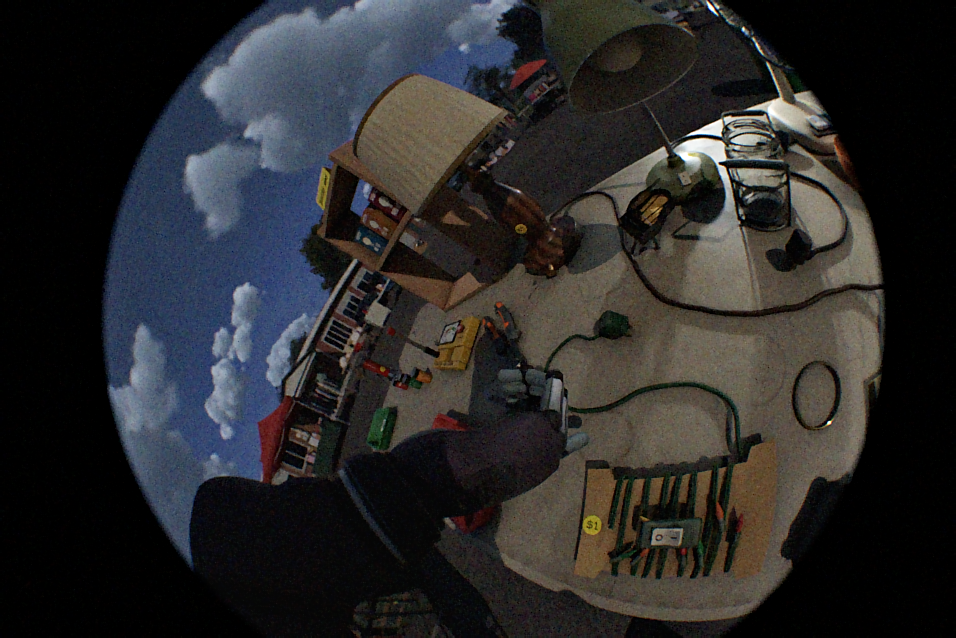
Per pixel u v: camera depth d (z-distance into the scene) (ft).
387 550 0.194
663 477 0.453
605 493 0.558
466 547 3.208
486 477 0.328
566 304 1.243
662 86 0.328
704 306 0.614
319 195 1.694
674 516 0.347
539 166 11.115
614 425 0.724
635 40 0.190
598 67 0.315
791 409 0.236
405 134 0.772
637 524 0.419
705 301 0.629
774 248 0.402
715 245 0.646
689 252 0.749
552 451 0.400
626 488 0.519
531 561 0.598
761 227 0.459
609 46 0.227
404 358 3.315
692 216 0.779
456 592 2.525
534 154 13.532
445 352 1.973
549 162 10.218
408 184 0.954
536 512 0.740
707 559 0.187
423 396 2.130
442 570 3.127
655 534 0.317
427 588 2.950
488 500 0.337
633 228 0.918
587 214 1.471
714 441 0.418
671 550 0.289
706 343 0.576
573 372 0.996
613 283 1.042
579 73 0.410
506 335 1.420
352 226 2.166
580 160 7.563
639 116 5.604
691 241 0.754
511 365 1.361
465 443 0.346
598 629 0.835
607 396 0.808
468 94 0.809
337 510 0.191
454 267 13.402
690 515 0.313
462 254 13.487
